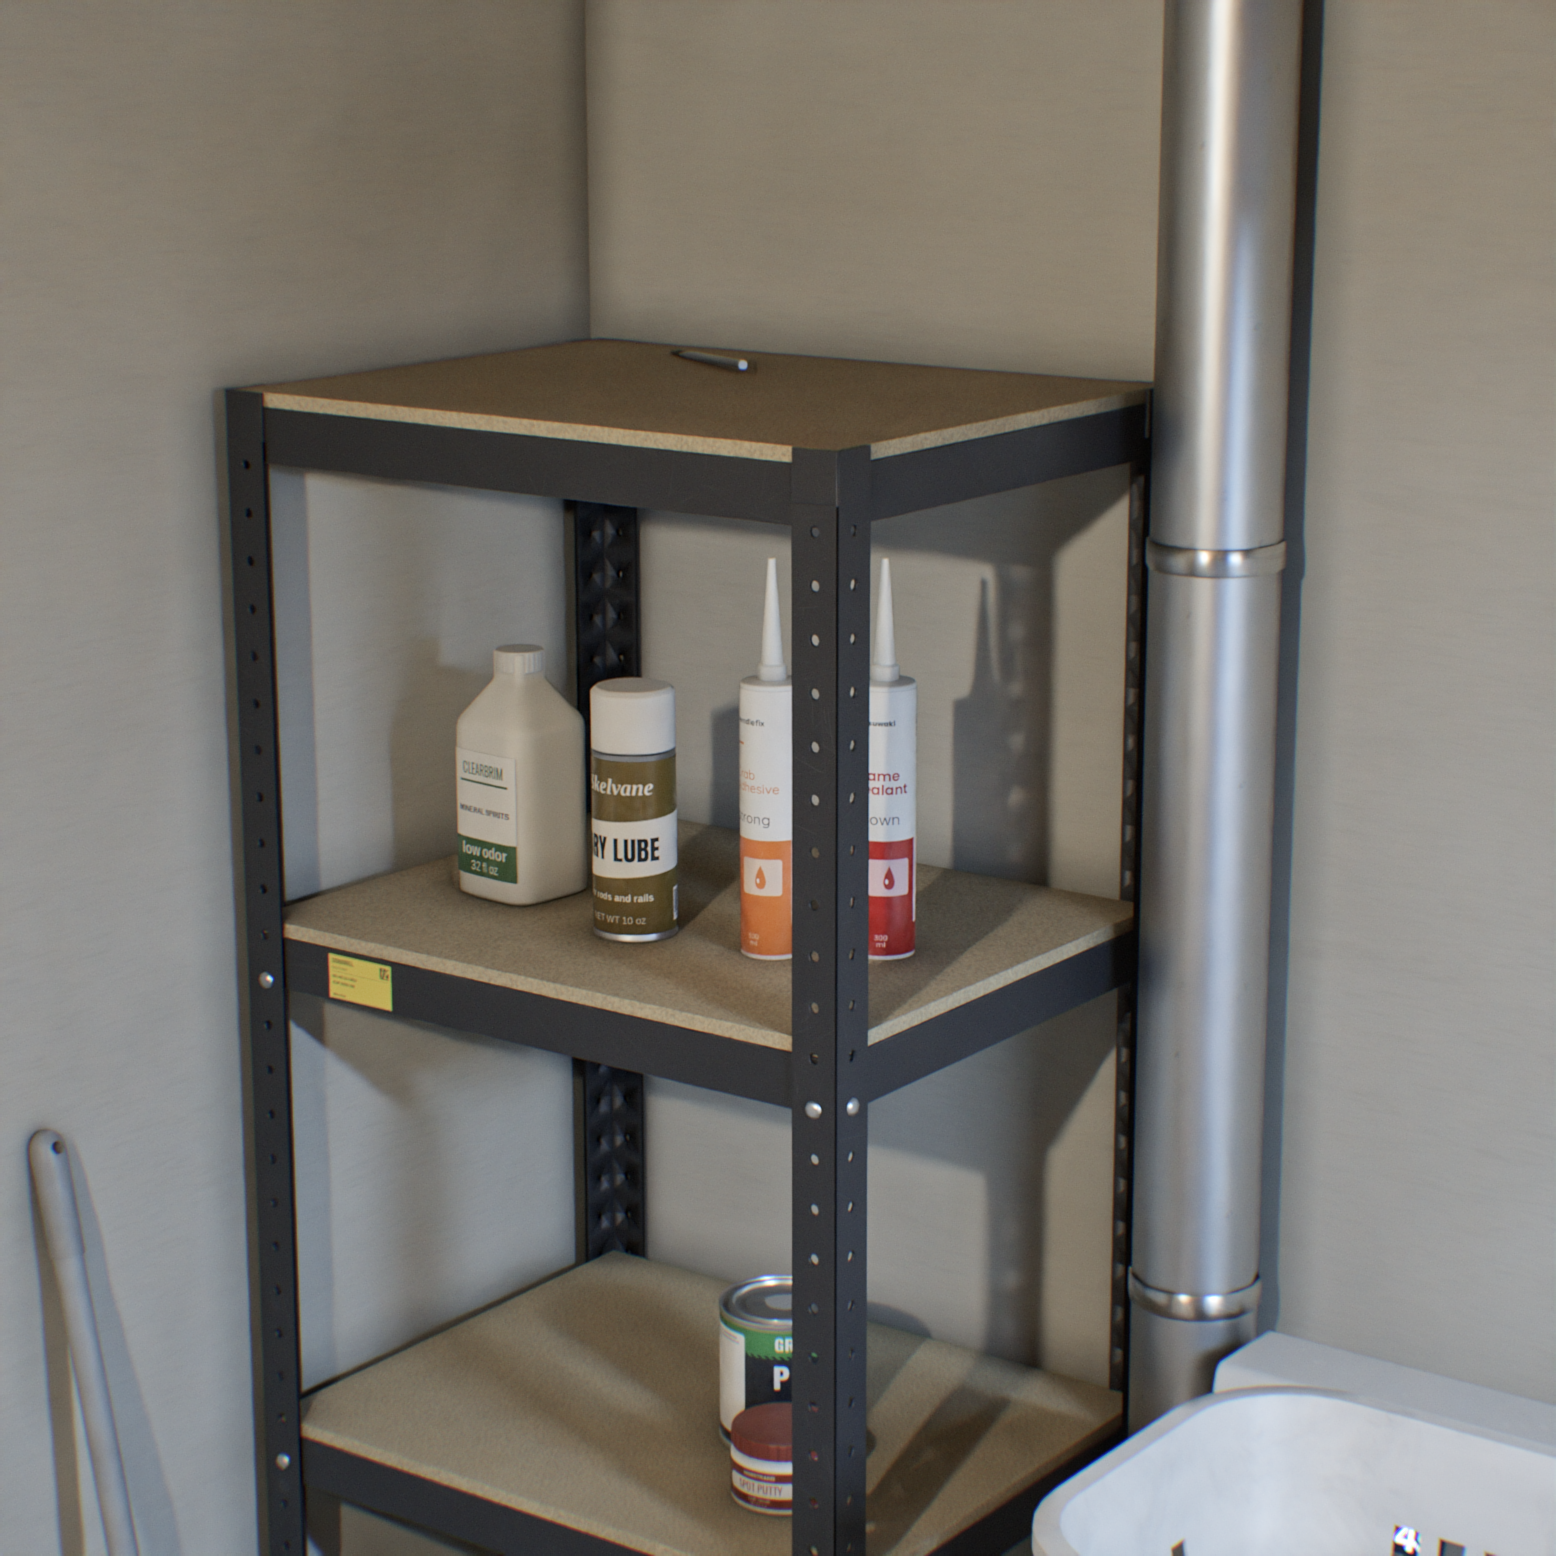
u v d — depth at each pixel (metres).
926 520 2.834
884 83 2.775
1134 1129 2.773
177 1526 2.795
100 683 2.594
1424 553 2.569
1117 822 2.779
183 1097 2.730
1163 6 2.612
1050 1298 2.913
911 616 2.862
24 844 2.555
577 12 2.935
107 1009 2.648
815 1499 2.490
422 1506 2.745
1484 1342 2.670
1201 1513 2.383
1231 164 2.484
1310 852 2.677
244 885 2.752
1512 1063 2.608
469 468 2.500
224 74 2.612
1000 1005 2.579
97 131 2.517
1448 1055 2.640
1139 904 2.727
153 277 2.581
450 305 2.855
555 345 2.931
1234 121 2.477
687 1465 2.731
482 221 2.873
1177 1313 2.697
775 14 2.826
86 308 2.532
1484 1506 2.346
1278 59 2.476
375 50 2.741
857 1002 2.412
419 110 2.792
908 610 2.862
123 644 2.608
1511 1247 2.640
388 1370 2.916
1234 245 2.498
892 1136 2.981
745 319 2.905
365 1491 2.782
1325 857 2.670
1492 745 2.567
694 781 3.037
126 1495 2.634
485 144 2.863
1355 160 2.541
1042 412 2.510
